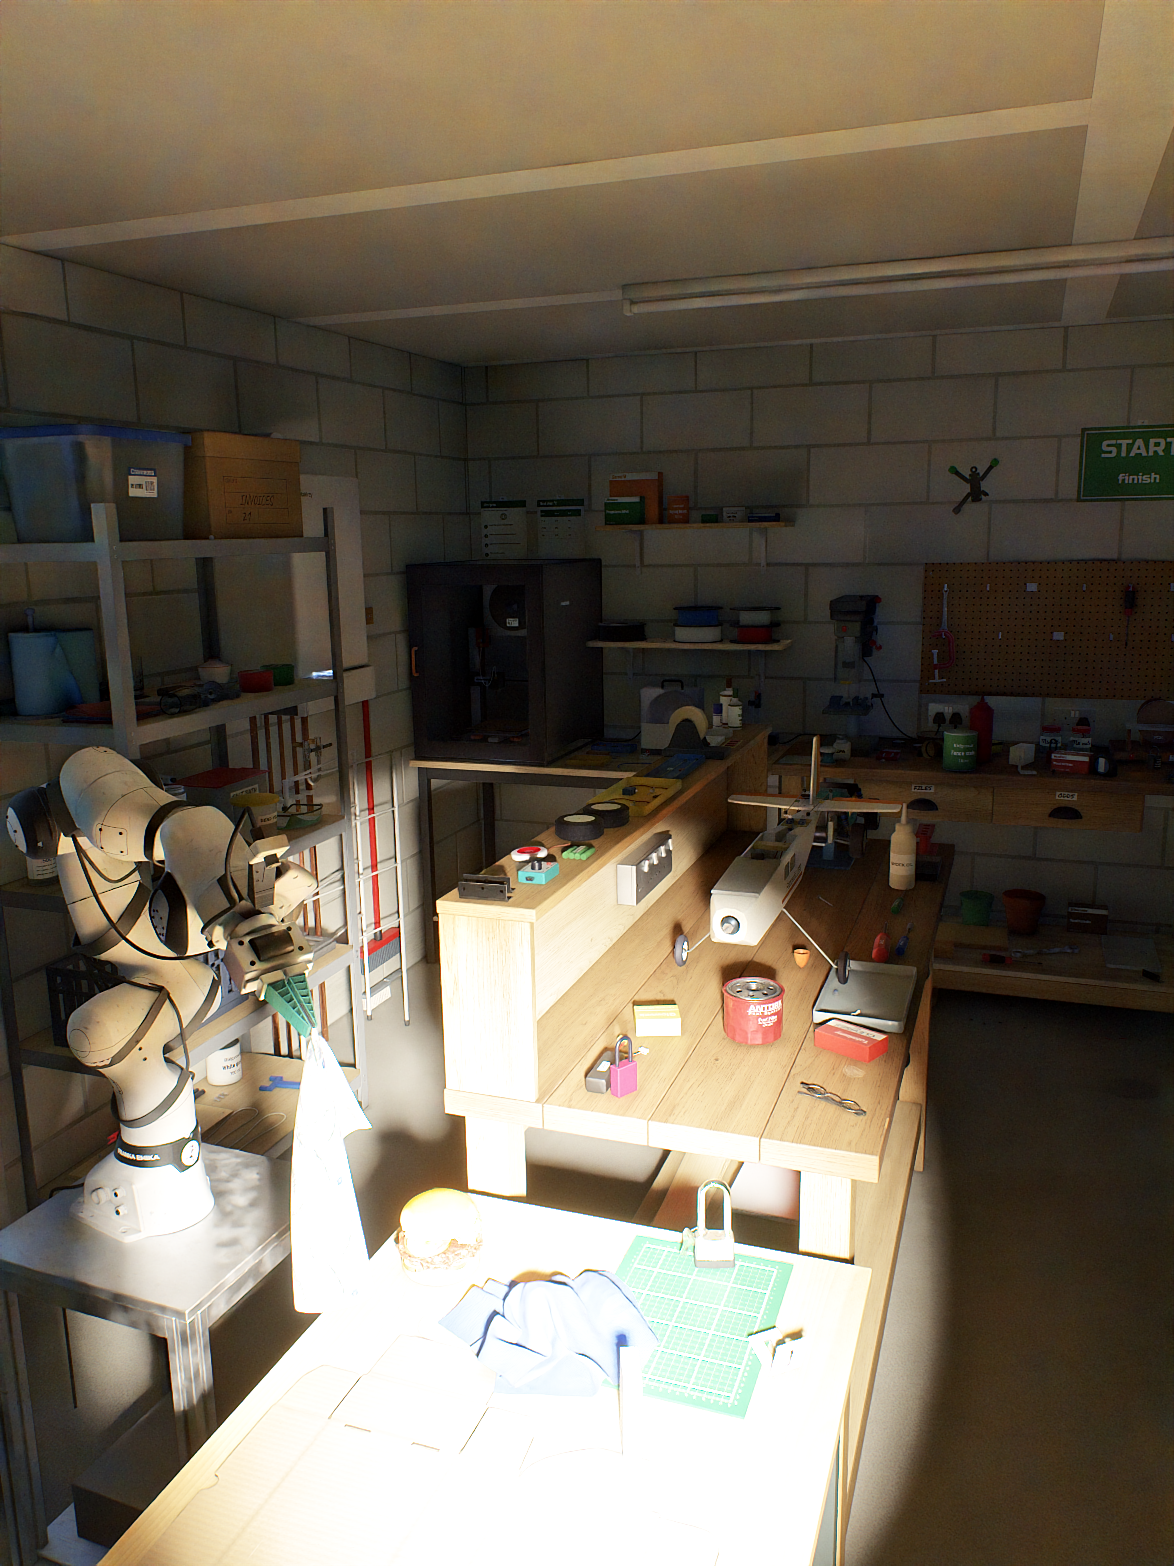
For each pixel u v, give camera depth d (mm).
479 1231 1605
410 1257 1581
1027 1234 2987
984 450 4438
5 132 2029
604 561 5020
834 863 2993
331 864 4288
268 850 1287
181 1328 1666
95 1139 3241
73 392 3024
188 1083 1859
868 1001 2134
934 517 4543
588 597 4894
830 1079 1844
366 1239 3016
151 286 3268
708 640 4752
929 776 4100
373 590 4460
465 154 2193
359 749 4426
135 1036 1752
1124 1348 2570
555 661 4589
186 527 3014
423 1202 1609
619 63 1776
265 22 1611
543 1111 1783
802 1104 1766
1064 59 1791
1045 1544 2082
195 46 1686
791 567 4763
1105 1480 2219
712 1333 1478
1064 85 1899
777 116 2019
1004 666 4542
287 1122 3372
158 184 2346
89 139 2073
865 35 1690
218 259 2995
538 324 4033
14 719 2790
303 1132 1311
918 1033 3211
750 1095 1797
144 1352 2613
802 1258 1631
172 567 3408
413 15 1598
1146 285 3547
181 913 1414
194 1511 1223
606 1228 1709
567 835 2092
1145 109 2014
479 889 1765
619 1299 1498
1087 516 4364
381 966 4672
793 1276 1592
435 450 4861
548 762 4574
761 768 3296
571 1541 1179
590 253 3003
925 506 4547
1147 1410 2391
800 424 4642
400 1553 1169
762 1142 1671
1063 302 3800
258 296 3471
